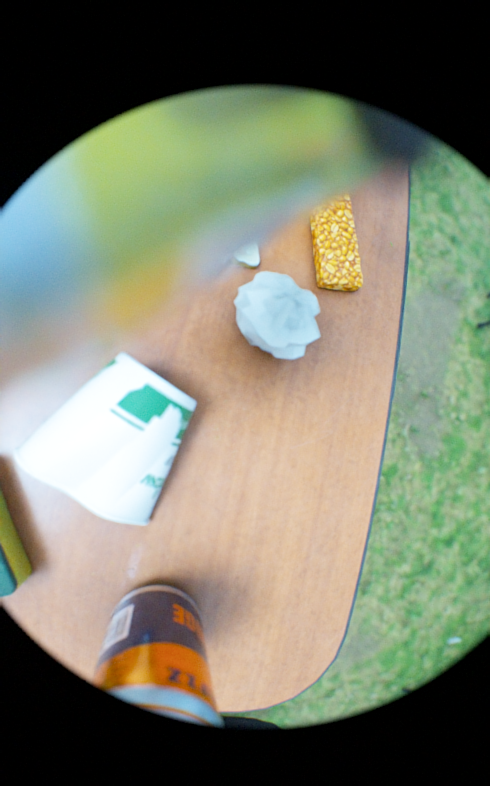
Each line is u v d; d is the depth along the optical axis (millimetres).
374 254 279
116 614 162
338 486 244
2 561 145
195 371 220
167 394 163
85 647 178
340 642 233
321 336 252
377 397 263
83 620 181
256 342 211
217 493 216
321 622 230
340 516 242
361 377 260
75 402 160
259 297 190
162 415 166
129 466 166
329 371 252
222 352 227
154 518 202
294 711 933
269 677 213
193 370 219
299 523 232
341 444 249
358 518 247
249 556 218
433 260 1314
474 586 1225
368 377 262
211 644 204
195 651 137
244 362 231
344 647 1013
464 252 1396
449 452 1228
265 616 217
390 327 275
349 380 256
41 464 153
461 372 1292
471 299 1350
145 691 95
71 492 163
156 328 214
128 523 197
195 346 221
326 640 229
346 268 249
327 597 233
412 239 1288
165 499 206
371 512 252
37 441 156
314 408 244
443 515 1192
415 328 1232
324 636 229
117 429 158
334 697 983
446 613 1165
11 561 154
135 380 158
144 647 124
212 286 229
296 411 240
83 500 164
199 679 117
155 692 96
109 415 157
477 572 1221
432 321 1267
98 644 181
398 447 1150
